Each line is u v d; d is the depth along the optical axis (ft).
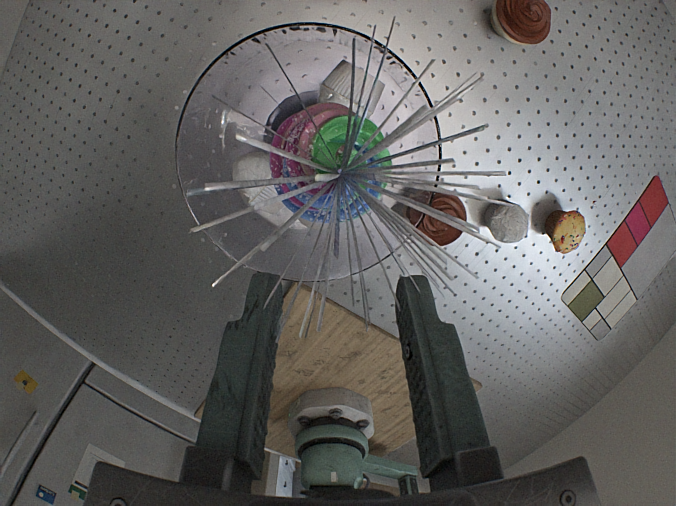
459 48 1.151
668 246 1.581
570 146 1.324
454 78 1.211
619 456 1.807
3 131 1.172
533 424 2.377
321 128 0.541
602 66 1.122
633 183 1.395
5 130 1.172
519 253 1.585
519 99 1.238
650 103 1.173
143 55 1.118
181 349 1.847
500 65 1.174
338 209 0.426
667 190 1.403
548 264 1.621
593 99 1.206
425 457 0.257
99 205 1.421
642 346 2.045
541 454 2.548
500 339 1.853
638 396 1.978
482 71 1.191
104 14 0.997
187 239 1.520
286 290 1.682
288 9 1.079
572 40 1.084
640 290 1.740
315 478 1.501
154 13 1.035
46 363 2.822
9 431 1.893
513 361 1.954
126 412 3.203
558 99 1.224
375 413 2.052
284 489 5.904
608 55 1.090
